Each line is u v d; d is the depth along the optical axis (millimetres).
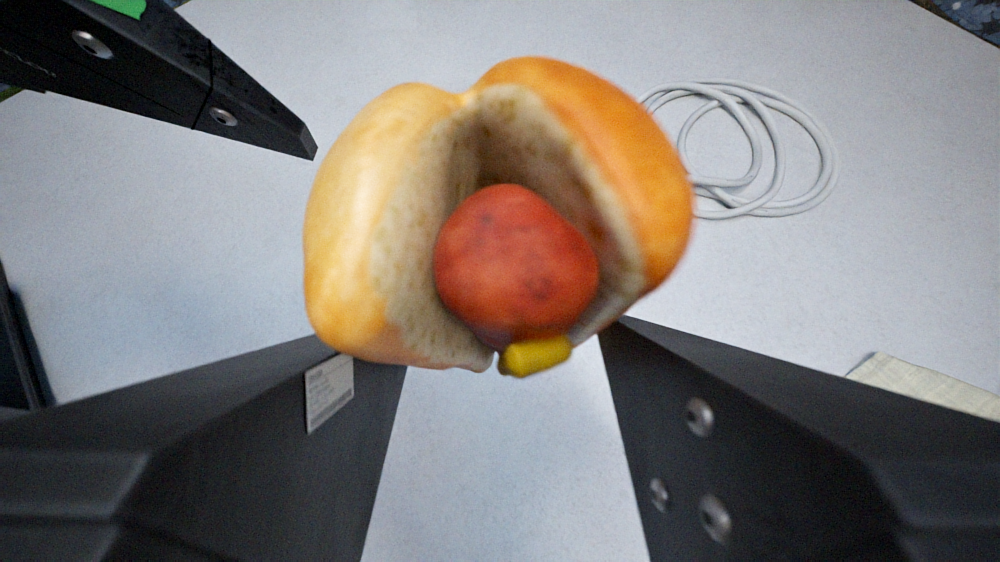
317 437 61
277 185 377
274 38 449
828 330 298
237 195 375
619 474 273
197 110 93
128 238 366
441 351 68
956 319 295
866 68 382
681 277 320
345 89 415
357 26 447
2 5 71
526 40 423
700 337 82
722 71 392
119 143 408
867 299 304
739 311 307
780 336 298
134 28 74
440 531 267
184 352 323
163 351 325
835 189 339
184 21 80
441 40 431
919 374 272
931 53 384
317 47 440
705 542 57
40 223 379
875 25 401
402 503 275
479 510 270
